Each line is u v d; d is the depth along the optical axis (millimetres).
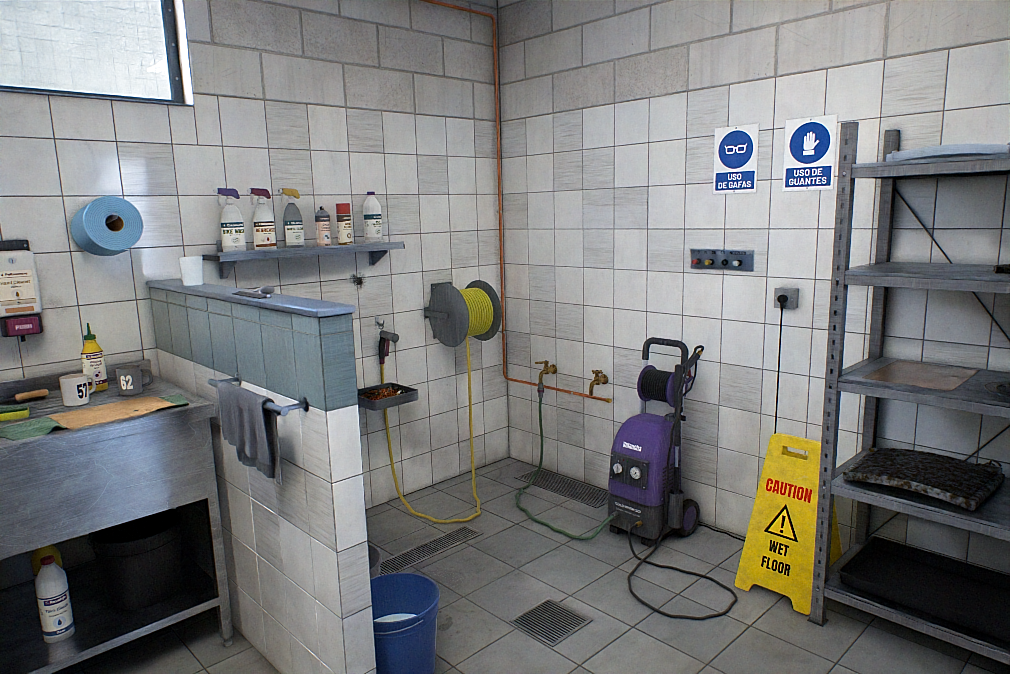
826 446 2366
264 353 2011
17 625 2263
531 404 4041
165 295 2576
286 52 2983
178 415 2211
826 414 2350
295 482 1986
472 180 3791
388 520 3419
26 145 2384
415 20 3417
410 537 3233
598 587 2761
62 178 2468
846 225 2214
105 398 2409
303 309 1777
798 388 2858
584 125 3459
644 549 3058
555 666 2291
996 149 2006
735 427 3095
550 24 3522
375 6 3255
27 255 2311
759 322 2940
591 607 2624
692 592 2707
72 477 2027
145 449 2159
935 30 2330
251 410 1919
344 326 1797
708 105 2963
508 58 3767
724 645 2376
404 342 3599
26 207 2404
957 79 2305
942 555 2554
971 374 2294
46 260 2463
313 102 3095
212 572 2654
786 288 2786
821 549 2472
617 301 3471
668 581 2791
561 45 3490
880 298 2541
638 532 3092
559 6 3463
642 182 3261
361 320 3402
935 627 2200
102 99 2527
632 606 2623
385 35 3310
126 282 2651
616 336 3509
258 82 2914
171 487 2228
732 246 2978
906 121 2432
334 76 3151
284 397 1956
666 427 3075
